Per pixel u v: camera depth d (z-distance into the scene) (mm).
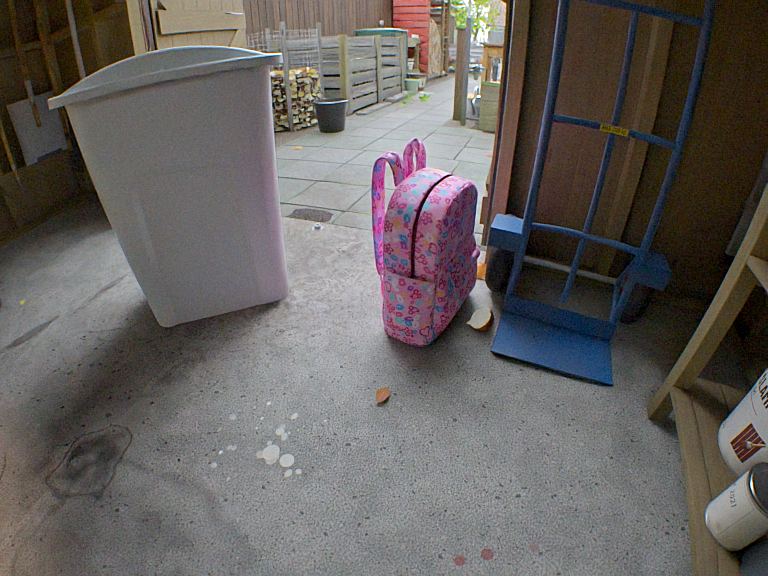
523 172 1225
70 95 644
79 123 713
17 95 1567
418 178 941
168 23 1462
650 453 743
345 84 3673
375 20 5863
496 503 690
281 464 769
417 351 1050
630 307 1005
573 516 650
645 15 795
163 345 1067
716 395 699
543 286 1291
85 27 1429
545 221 1293
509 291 1126
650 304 1195
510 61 978
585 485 702
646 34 825
